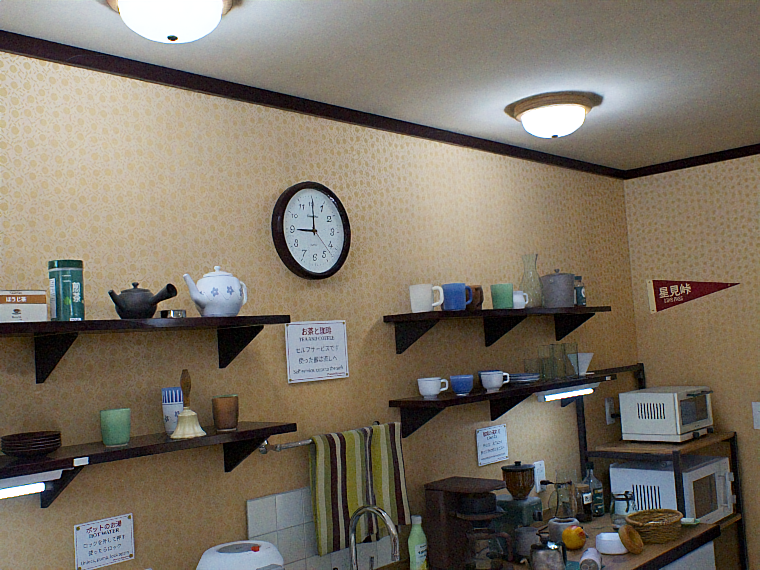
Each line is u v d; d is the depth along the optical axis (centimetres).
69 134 201.9
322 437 242.0
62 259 197.8
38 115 196.7
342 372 260.4
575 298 343.8
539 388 298.8
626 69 249.4
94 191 205.4
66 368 196.1
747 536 372.8
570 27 211.7
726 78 265.5
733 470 372.6
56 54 199.0
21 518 185.5
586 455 356.7
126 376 207.2
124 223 210.6
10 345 187.1
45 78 198.8
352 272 268.7
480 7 195.0
